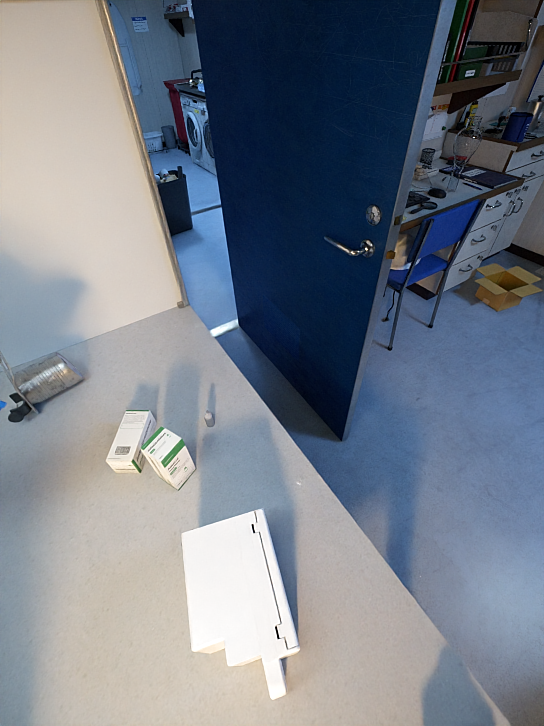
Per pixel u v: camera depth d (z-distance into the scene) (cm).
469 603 118.4
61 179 80.3
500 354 201.8
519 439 162.0
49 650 54.9
